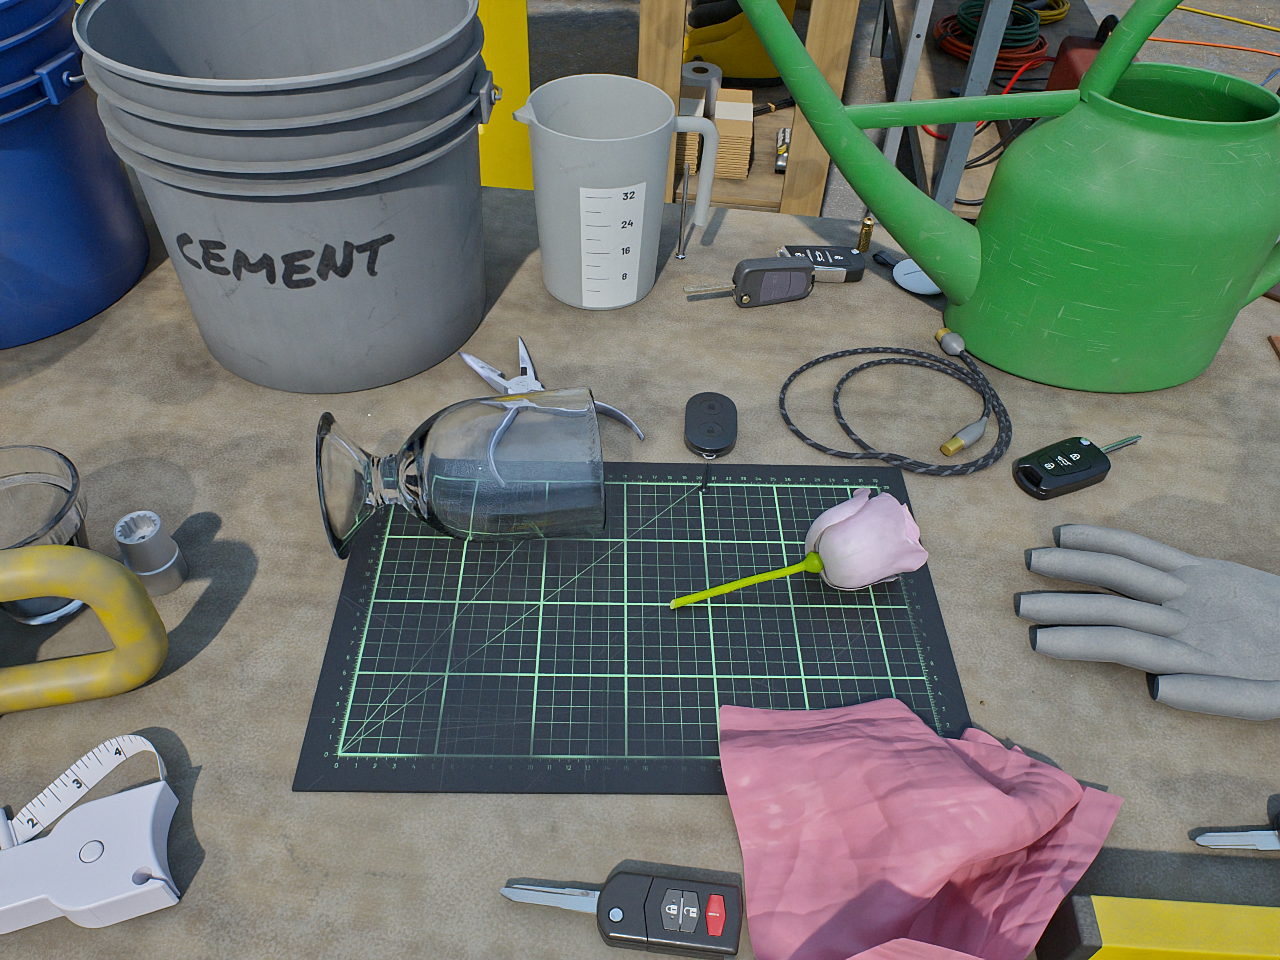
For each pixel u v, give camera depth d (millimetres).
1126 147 623
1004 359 737
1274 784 512
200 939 439
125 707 520
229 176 570
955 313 760
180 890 454
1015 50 2510
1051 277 679
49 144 666
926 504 647
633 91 747
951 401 722
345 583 581
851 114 657
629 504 634
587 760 506
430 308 690
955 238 709
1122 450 691
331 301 642
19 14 615
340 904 453
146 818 453
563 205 716
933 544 622
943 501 649
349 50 745
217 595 574
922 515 640
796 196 2133
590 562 599
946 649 563
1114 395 734
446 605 572
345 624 560
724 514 631
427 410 694
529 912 454
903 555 564
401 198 615
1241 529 641
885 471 664
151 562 554
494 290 798
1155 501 657
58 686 505
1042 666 560
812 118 654
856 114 656
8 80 622
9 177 652
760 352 754
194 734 511
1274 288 832
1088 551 606
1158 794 506
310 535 609
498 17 1744
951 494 654
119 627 479
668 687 539
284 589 579
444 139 620
